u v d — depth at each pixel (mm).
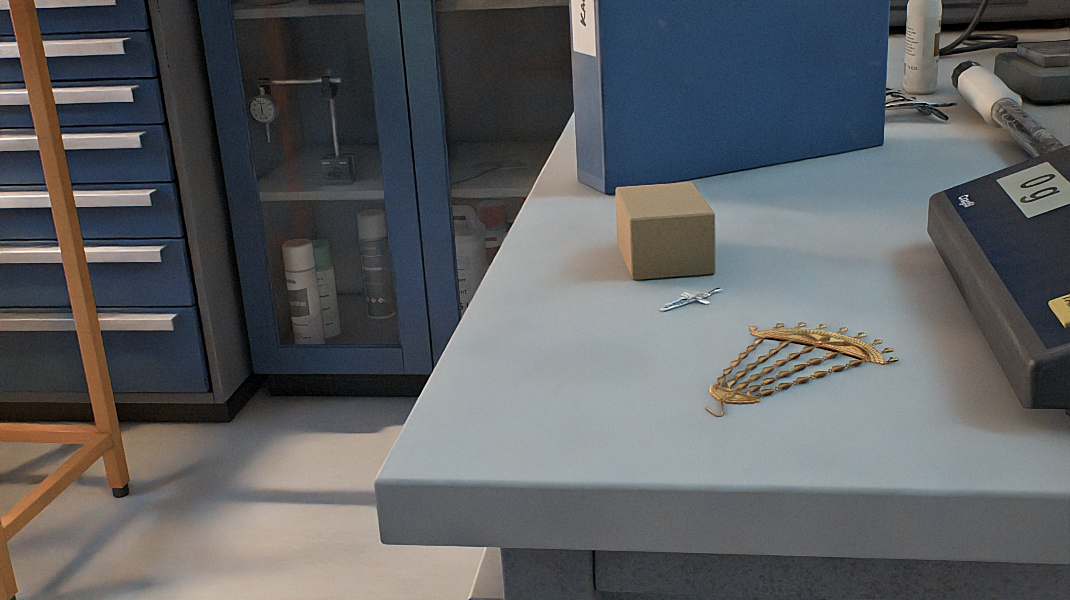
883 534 519
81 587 1936
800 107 1025
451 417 602
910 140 1090
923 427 563
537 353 673
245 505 2154
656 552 578
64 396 2475
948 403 585
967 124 1135
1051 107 1181
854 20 1021
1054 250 640
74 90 2180
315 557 1978
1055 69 1185
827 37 1015
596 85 949
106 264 2332
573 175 1042
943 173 978
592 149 978
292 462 2300
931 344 653
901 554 521
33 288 2373
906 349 649
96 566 1992
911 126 1141
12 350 2430
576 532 540
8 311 2400
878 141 1070
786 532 525
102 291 2354
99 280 2347
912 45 1264
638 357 660
